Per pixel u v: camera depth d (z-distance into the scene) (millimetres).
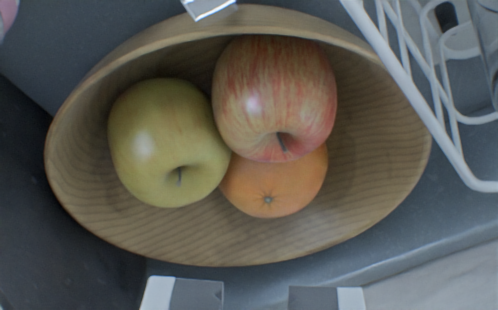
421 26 544
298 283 681
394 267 655
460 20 596
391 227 665
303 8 586
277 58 524
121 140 554
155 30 500
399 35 481
